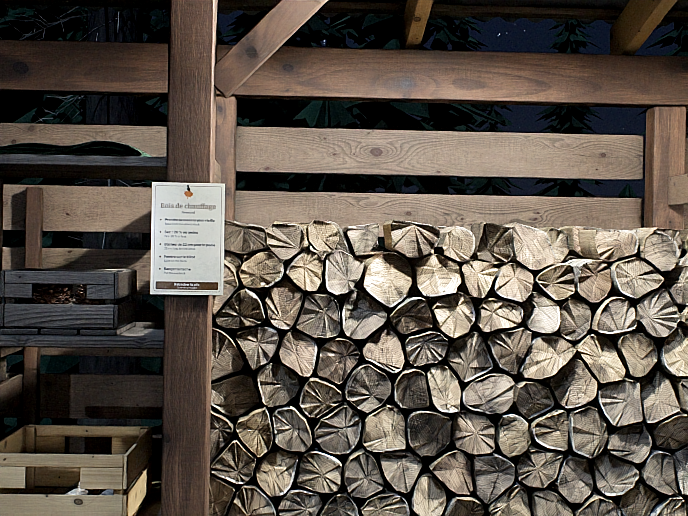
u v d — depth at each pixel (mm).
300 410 2729
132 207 3402
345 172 3426
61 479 2845
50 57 3303
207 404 2357
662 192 3374
